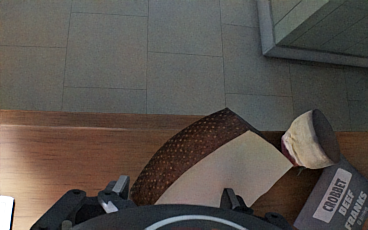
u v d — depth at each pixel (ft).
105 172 1.283
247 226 0.183
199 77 4.107
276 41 4.080
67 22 3.860
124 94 3.838
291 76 4.438
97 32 3.924
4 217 1.136
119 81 3.858
